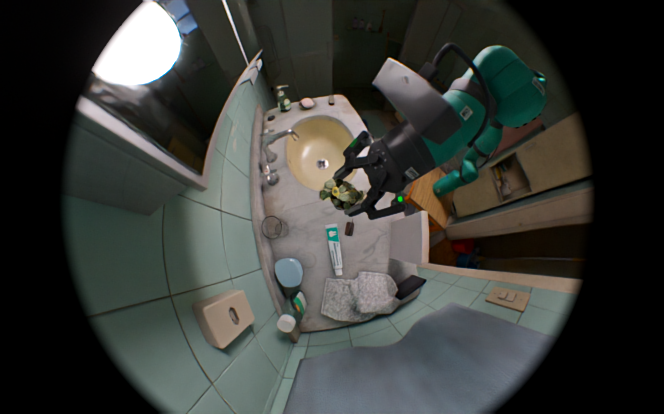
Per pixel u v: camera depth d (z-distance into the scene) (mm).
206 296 115
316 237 443
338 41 975
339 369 109
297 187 491
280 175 505
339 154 698
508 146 345
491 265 647
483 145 204
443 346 72
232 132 322
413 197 621
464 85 50
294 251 431
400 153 131
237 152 357
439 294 300
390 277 377
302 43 598
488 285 144
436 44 429
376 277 393
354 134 555
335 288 389
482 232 632
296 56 724
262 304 262
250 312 168
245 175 403
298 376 102
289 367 157
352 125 571
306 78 1021
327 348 245
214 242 192
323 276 407
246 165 417
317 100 635
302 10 276
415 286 306
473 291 180
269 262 374
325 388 67
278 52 637
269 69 720
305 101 586
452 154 101
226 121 282
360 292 356
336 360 138
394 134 135
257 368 93
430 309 255
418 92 50
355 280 387
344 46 1070
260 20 273
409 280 361
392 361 109
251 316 163
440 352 66
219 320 92
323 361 143
